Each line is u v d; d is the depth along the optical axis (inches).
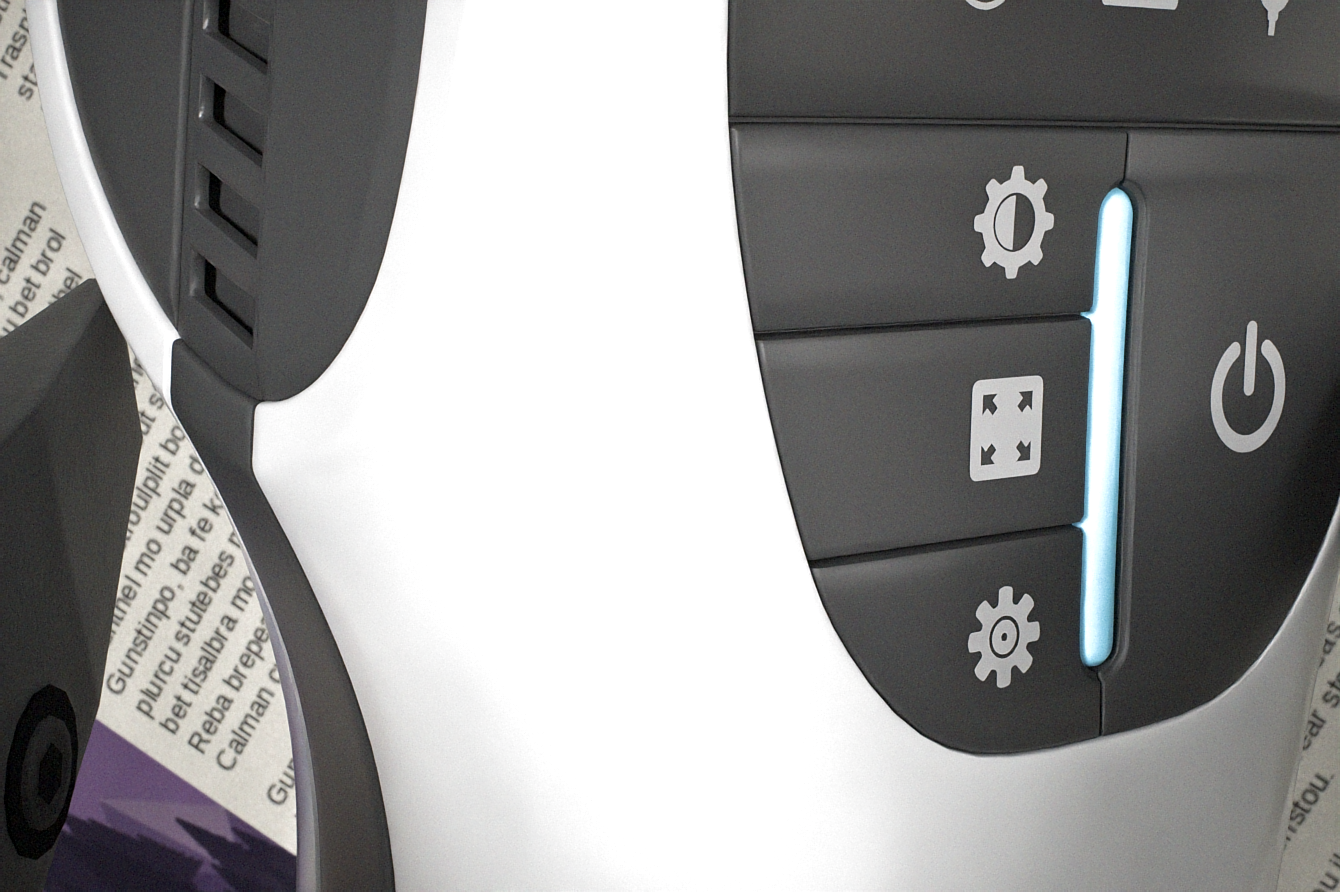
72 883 9.42
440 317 3.81
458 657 4.14
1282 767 4.84
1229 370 4.57
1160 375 4.45
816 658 4.02
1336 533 4.84
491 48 3.65
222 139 4.29
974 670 4.24
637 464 3.89
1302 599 4.79
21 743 4.42
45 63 4.83
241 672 9.17
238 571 9.13
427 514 4.01
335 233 3.97
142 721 9.28
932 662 4.17
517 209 3.73
